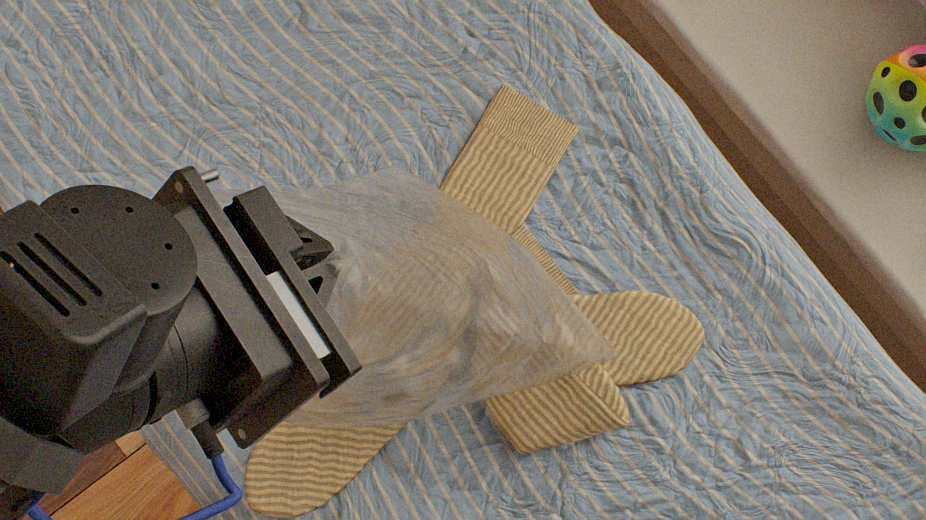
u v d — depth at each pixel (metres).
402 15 0.855
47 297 0.432
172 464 0.811
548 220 0.831
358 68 0.848
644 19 1.026
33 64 0.843
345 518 0.793
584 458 0.803
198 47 0.849
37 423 0.438
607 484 0.800
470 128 0.842
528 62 0.851
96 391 0.446
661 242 0.829
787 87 0.913
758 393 0.812
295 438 0.797
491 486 0.799
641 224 0.831
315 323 0.545
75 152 0.834
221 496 0.792
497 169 0.832
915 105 0.846
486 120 0.838
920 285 0.888
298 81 0.845
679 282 0.824
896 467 0.804
